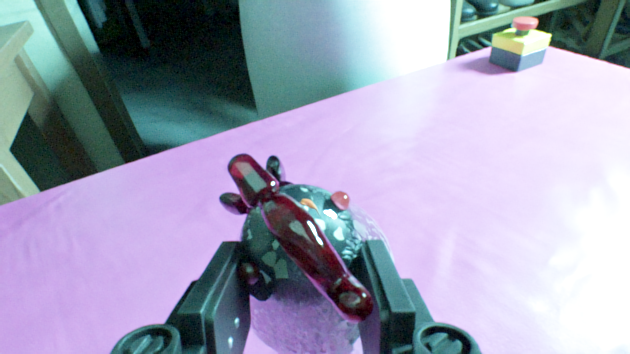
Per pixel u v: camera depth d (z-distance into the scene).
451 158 0.456
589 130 0.471
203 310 0.073
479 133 0.493
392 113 0.564
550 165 0.424
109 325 0.317
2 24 0.870
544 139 0.466
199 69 2.908
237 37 3.528
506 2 1.198
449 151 0.468
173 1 4.371
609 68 0.609
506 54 0.638
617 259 0.313
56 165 1.105
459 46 1.331
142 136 2.096
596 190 0.383
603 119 0.488
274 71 0.736
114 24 3.762
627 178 0.392
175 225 0.412
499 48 0.648
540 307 0.287
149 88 2.698
